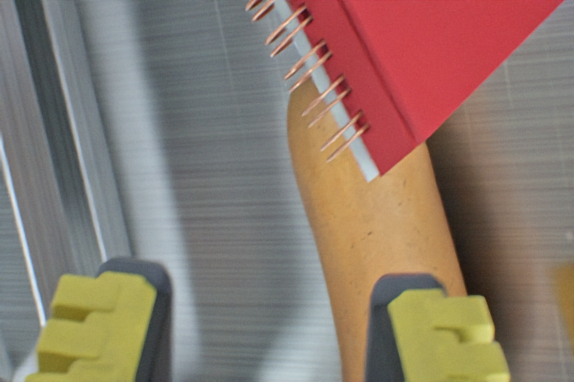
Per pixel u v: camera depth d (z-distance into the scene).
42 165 0.527
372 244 0.494
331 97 0.356
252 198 0.580
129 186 0.617
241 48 0.560
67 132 0.622
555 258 0.509
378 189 0.492
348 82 0.348
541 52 0.488
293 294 0.583
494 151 0.510
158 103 0.593
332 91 0.355
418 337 0.229
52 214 0.531
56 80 0.616
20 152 0.518
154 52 0.585
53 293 0.531
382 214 0.493
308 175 0.500
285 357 0.597
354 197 0.493
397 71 0.343
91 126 0.602
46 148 0.529
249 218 0.584
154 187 0.609
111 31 0.595
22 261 0.521
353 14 0.341
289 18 0.347
